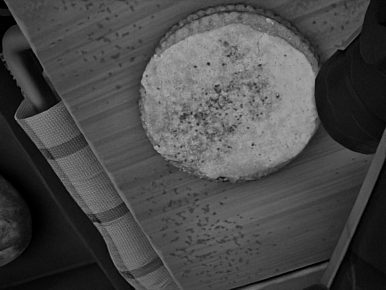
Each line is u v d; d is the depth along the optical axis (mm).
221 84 198
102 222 325
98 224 327
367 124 78
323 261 252
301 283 256
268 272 253
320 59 201
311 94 197
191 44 191
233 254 249
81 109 218
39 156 672
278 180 228
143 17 198
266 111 202
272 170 216
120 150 226
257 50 191
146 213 241
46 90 296
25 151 647
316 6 191
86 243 711
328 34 196
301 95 198
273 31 188
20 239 793
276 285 257
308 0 190
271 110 202
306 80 195
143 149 225
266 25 187
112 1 195
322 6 191
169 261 254
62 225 858
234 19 187
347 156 220
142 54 205
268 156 211
